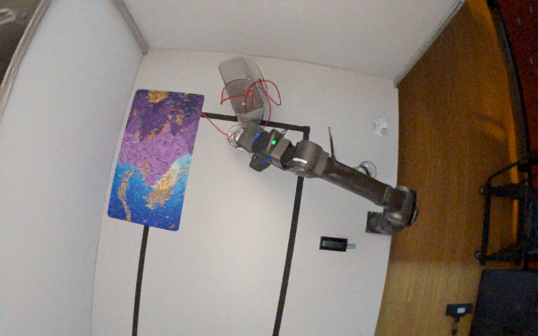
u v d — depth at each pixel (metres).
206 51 1.252
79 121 0.879
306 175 0.687
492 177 1.854
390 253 1.921
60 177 0.813
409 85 2.173
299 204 1.119
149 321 1.029
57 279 0.807
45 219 0.748
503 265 1.865
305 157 0.668
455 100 2.151
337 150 1.159
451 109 2.134
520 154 2.056
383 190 0.688
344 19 0.917
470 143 2.076
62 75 0.738
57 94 0.735
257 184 1.135
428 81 2.183
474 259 1.889
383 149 1.160
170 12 0.998
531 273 1.276
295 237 1.095
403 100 2.146
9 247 0.583
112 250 1.085
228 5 0.938
